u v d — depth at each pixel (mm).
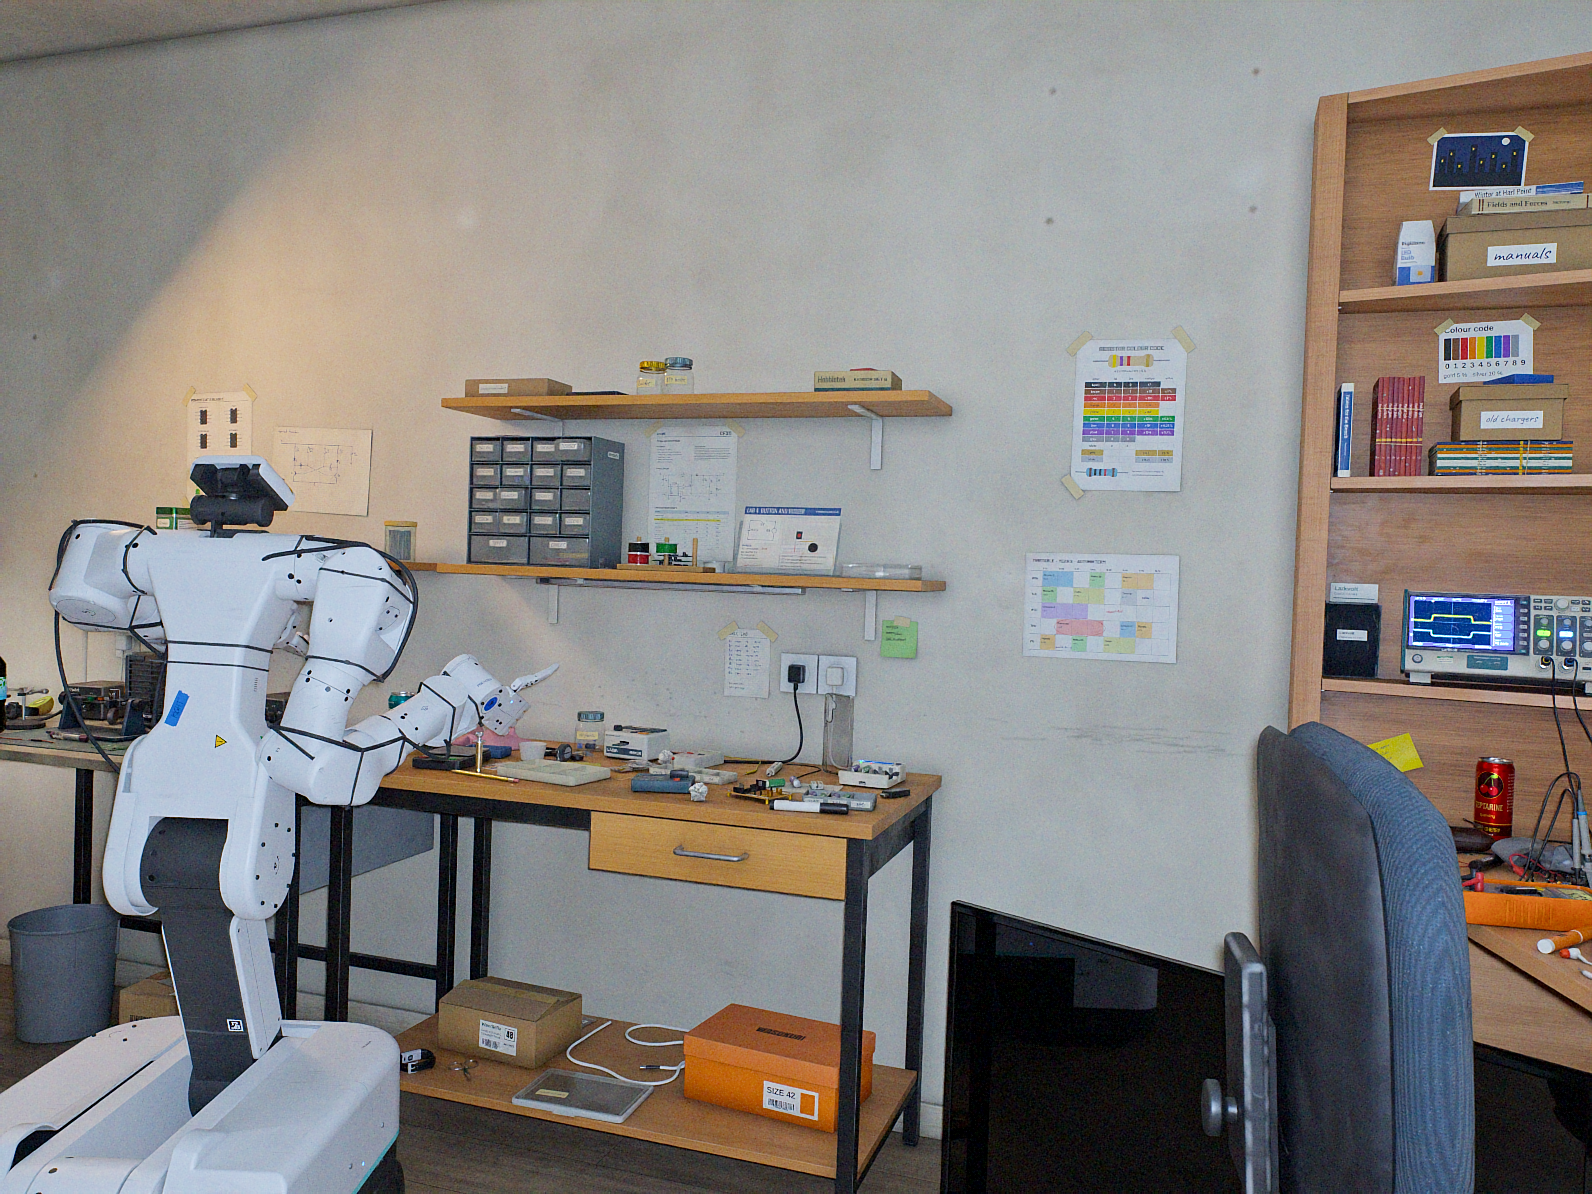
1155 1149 1818
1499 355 2155
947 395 2499
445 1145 2412
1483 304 2125
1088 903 2418
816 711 2598
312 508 3019
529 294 2815
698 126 2672
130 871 1742
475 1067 2406
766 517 2534
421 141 2906
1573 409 2120
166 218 3162
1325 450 2156
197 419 3134
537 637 2818
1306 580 2173
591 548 2574
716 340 2664
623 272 2736
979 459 2479
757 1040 2287
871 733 2559
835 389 2376
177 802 1766
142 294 3191
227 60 3092
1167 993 1807
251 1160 1570
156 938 3200
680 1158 2392
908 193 2521
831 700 2587
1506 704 2158
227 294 3100
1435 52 2201
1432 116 2182
